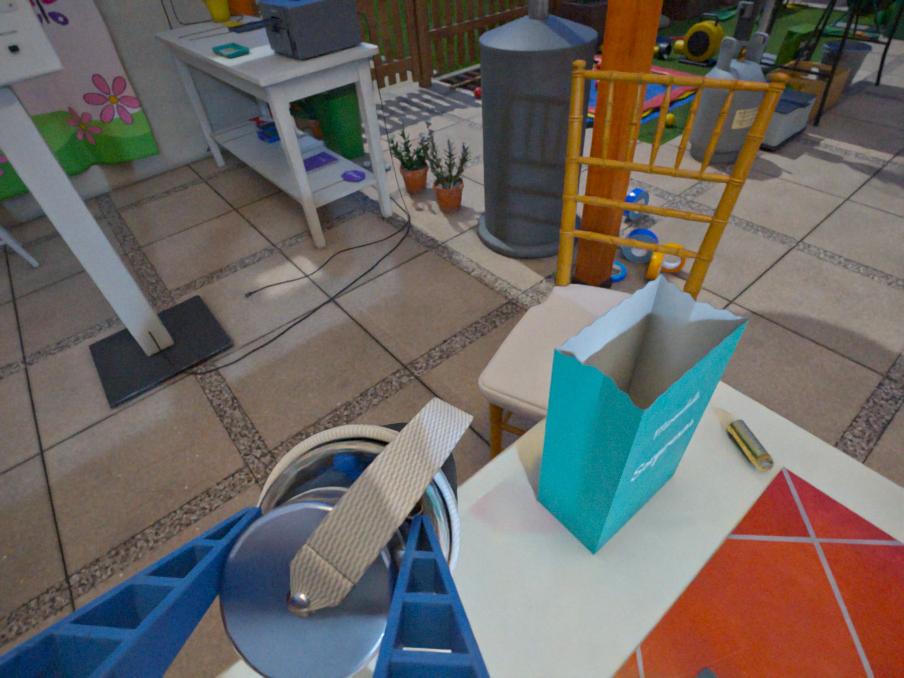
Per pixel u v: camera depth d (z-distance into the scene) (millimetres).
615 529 422
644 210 989
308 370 1648
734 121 2327
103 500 1339
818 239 1968
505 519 453
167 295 2033
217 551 112
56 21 2268
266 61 1814
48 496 1360
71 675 86
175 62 2555
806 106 2472
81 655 85
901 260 1831
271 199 2597
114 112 2610
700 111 2406
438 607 96
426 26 3528
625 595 397
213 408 1557
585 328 333
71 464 1436
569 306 1103
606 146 966
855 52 2952
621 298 1112
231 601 108
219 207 2581
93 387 1667
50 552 1236
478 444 1382
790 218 2093
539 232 1962
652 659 362
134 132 2714
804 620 371
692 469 475
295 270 2089
